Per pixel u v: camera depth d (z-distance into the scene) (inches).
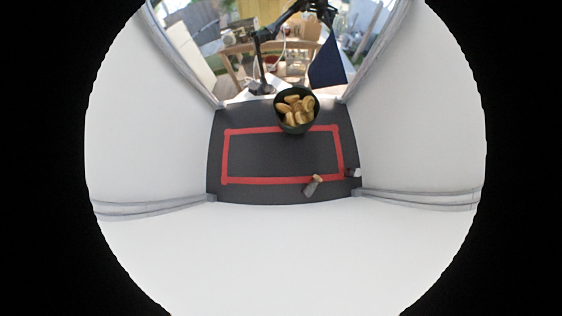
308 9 7.43
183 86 11.67
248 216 12.04
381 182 12.83
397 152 10.00
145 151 6.19
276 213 13.48
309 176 18.63
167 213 7.06
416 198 5.44
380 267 1.99
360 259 3.28
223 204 16.10
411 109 7.03
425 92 4.42
